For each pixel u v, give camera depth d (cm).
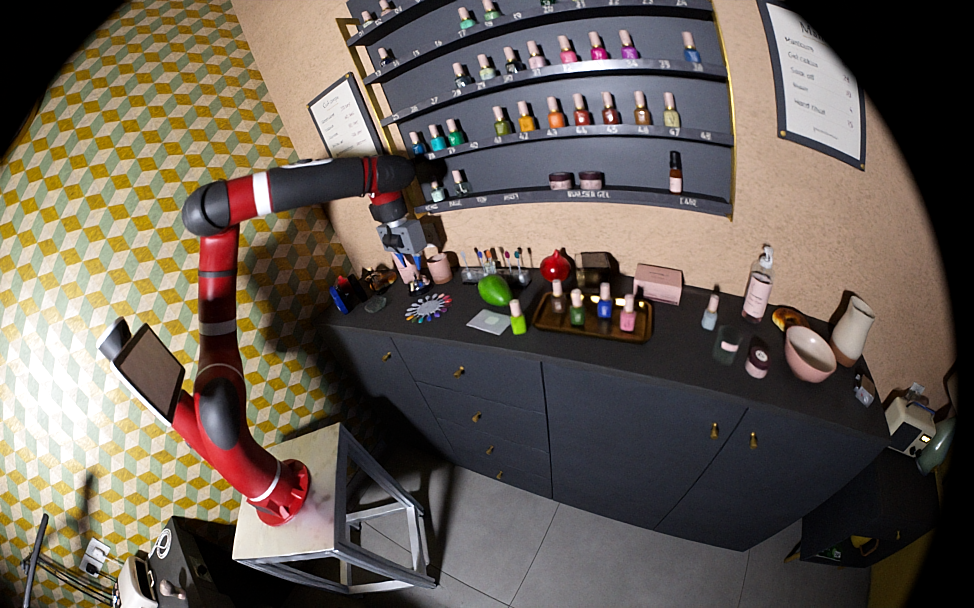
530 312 66.7
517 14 24.8
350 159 45.8
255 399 98.0
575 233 66.5
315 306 112.2
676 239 52.2
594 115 40.8
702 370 42.2
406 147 66.7
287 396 109.7
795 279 36.4
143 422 61.9
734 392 37.0
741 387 36.9
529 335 61.5
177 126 43.5
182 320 69.4
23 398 22.0
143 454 62.1
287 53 47.7
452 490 136.0
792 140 17.6
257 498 61.6
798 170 21.2
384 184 51.9
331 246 110.8
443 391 88.7
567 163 52.5
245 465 55.5
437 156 58.3
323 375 122.7
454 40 33.2
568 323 59.9
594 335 54.3
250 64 50.0
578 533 105.2
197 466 80.1
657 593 77.3
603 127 37.2
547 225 68.9
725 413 40.3
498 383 71.6
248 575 95.9
